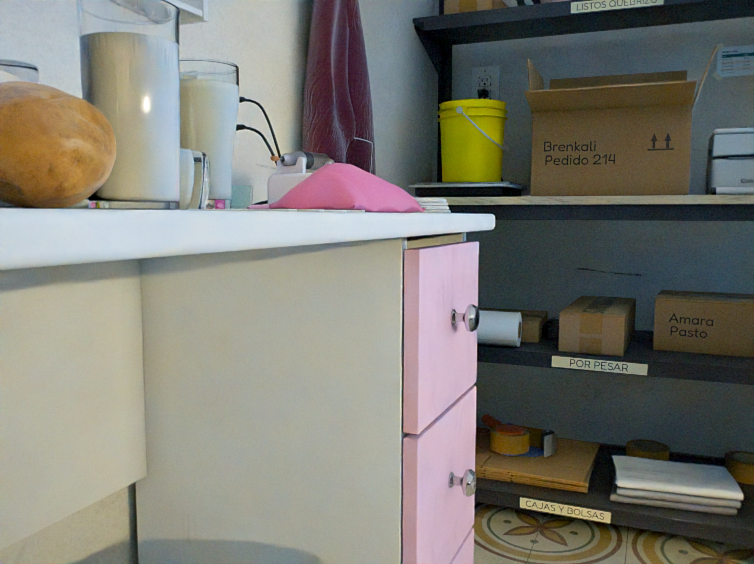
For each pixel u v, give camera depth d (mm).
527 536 1623
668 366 1446
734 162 1504
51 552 799
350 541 780
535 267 1977
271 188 900
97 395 803
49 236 257
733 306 1500
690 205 1403
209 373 836
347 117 1298
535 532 1644
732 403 1809
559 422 1989
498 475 1677
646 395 1890
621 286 1891
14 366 697
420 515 757
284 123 1254
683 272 1827
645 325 1875
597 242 1905
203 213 346
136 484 896
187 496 865
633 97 1456
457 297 863
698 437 1848
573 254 1933
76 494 779
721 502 1481
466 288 902
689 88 1385
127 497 913
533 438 1820
